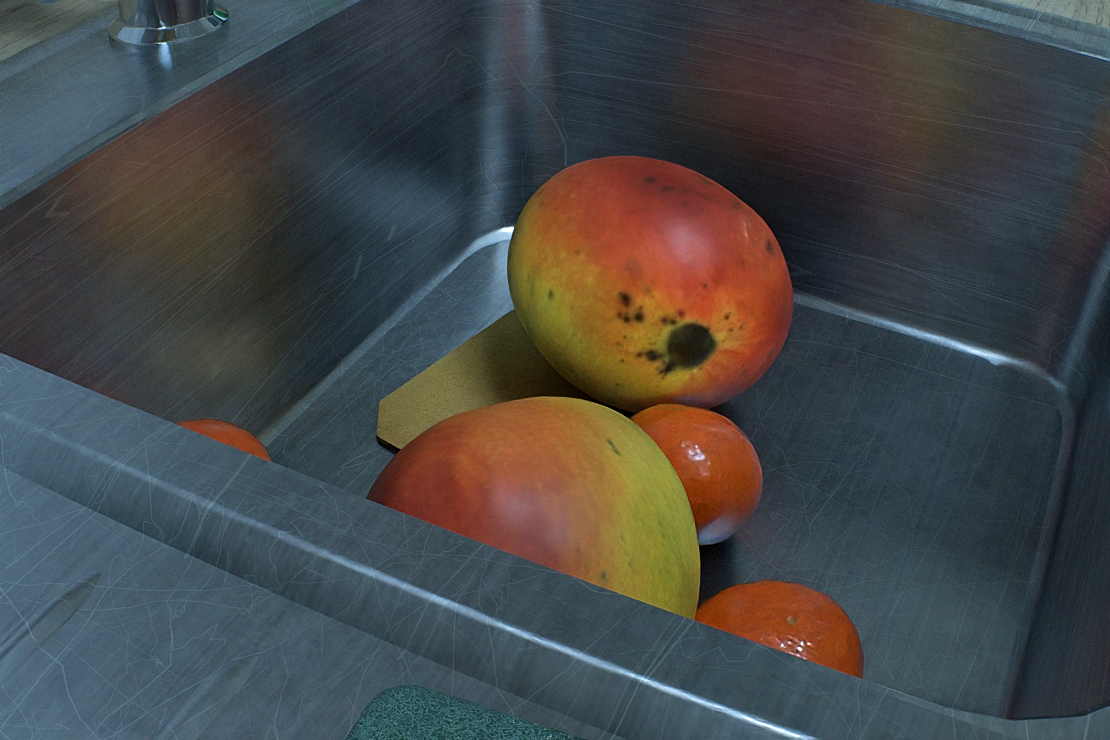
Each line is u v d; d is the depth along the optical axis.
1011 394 0.611
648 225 0.518
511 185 0.709
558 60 0.671
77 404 0.307
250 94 0.502
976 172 0.597
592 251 0.523
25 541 0.276
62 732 0.233
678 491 0.420
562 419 0.402
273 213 0.537
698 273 0.513
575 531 0.369
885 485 0.553
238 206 0.513
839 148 0.624
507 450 0.381
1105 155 0.559
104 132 0.435
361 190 0.597
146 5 0.487
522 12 0.658
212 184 0.494
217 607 0.263
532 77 0.678
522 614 0.256
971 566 0.512
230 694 0.242
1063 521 0.514
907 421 0.591
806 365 0.625
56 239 0.422
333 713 0.241
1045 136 0.571
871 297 0.656
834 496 0.547
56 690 0.241
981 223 0.608
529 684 0.247
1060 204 0.584
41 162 0.415
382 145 0.604
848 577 0.506
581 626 0.254
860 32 0.589
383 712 0.201
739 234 0.527
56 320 0.431
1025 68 0.560
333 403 0.590
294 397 0.585
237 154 0.504
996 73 0.568
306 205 0.558
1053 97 0.560
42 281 0.420
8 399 0.308
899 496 0.547
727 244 0.520
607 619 0.256
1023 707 0.426
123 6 0.492
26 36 0.521
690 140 0.660
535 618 0.255
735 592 0.427
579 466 0.383
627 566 0.375
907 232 0.629
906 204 0.622
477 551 0.271
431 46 0.622
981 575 0.508
